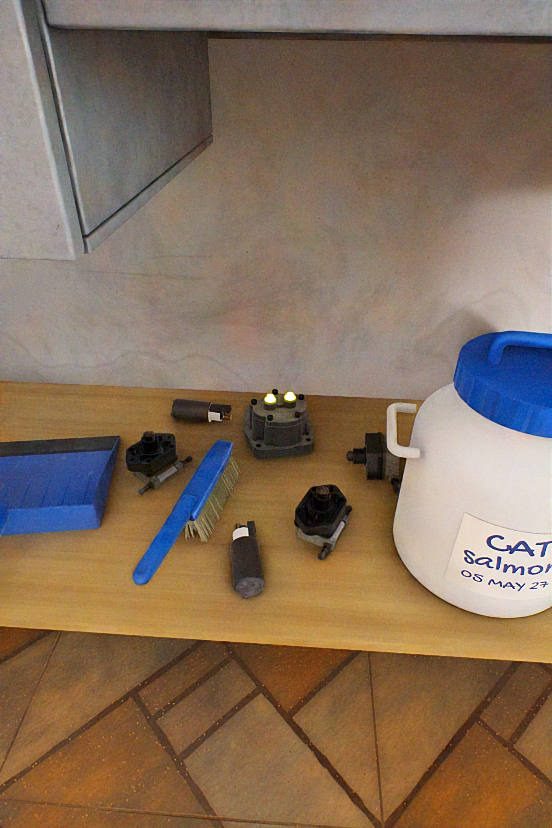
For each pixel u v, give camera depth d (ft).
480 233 2.826
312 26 0.838
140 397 3.299
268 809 2.173
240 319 3.217
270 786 2.241
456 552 1.907
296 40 2.380
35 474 2.680
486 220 2.785
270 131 2.603
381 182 2.708
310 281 3.046
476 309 3.082
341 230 2.864
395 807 2.185
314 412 3.189
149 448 2.570
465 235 2.838
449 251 2.893
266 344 3.308
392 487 2.655
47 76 0.893
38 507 2.294
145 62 1.376
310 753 2.347
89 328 3.321
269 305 3.150
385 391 3.457
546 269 2.918
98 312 3.251
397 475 2.651
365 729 2.433
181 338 3.321
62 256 1.028
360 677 2.633
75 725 2.430
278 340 3.286
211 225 2.893
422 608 2.085
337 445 2.929
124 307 3.219
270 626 2.012
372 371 3.374
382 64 2.412
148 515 2.476
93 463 2.756
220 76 2.480
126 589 2.139
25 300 3.234
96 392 3.339
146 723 2.441
